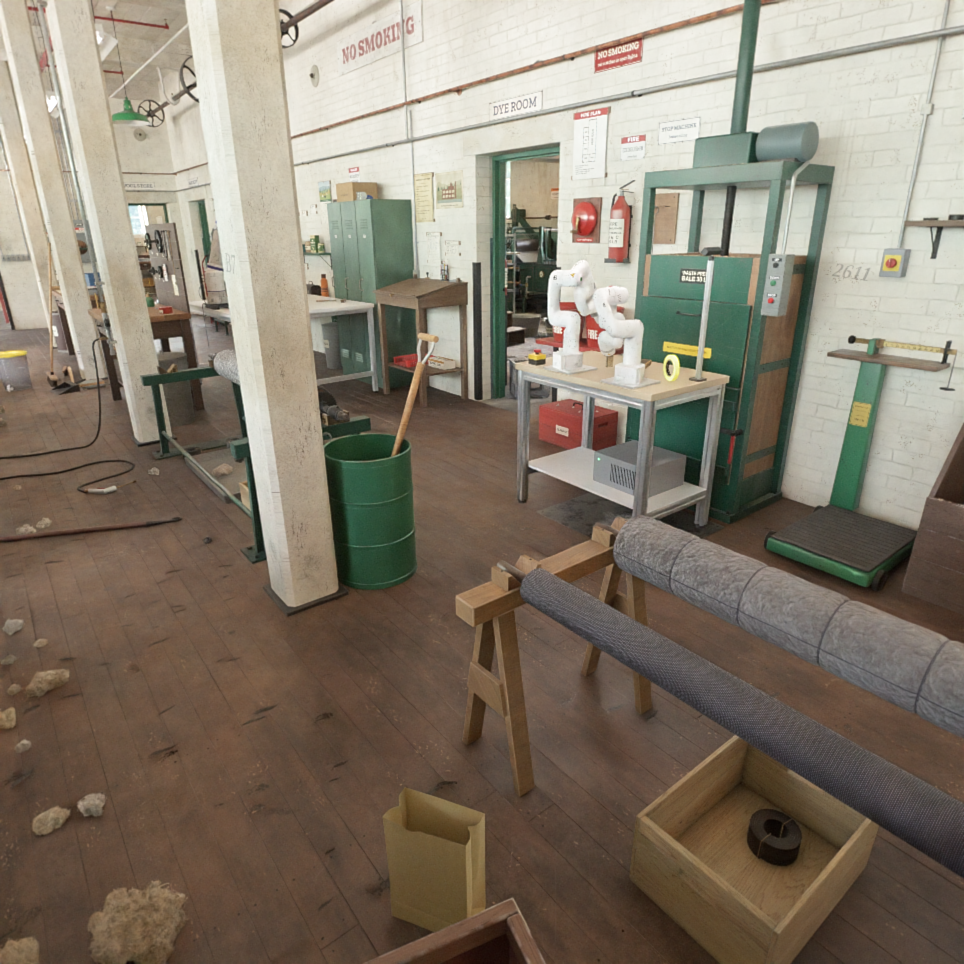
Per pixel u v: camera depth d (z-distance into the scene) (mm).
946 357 2932
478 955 1045
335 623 2659
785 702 2178
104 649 2507
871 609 1414
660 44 3756
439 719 2129
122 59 8778
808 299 3331
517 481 3765
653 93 3870
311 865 1639
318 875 1612
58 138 10815
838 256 3267
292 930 1483
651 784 1866
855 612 1407
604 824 1742
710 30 3504
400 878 1454
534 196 12821
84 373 7092
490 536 3393
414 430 5199
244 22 2003
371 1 5894
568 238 4686
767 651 2442
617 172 4213
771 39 3267
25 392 6685
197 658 2450
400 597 2842
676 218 3936
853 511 3514
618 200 4121
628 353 2960
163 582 2987
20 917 1510
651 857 1503
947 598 2675
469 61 5061
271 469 2512
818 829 1677
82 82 4070
